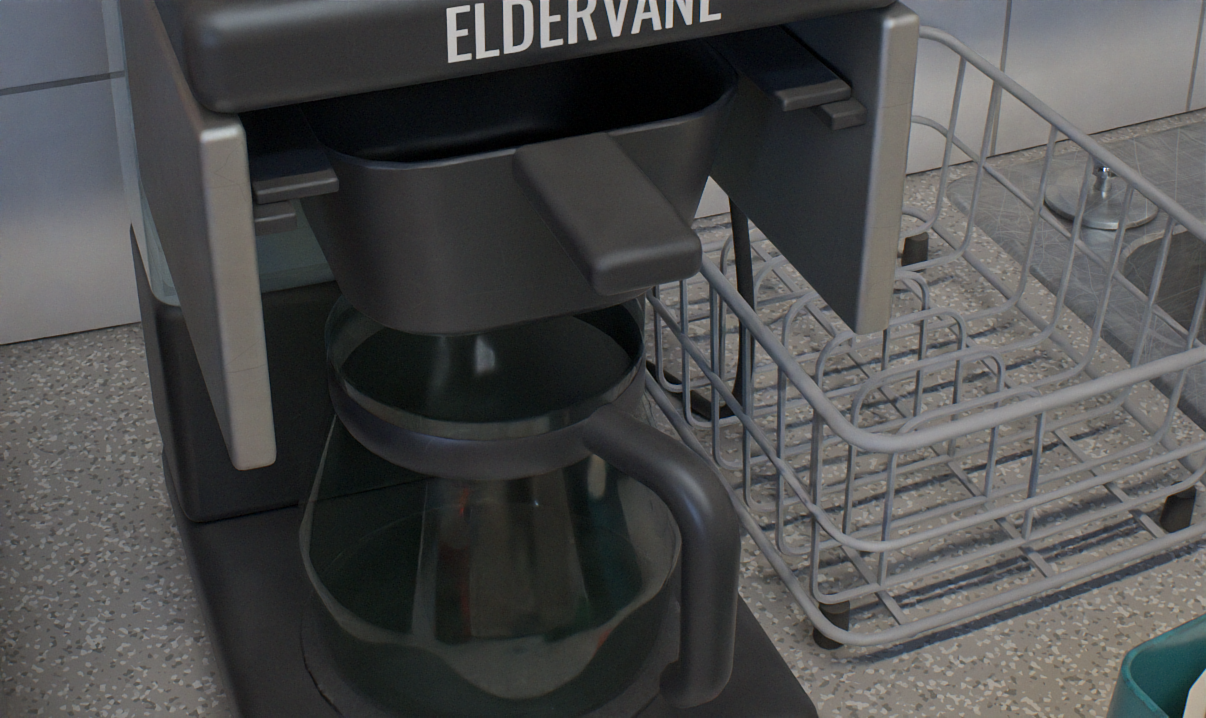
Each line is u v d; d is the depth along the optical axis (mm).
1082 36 971
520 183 439
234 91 397
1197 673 523
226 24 391
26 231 831
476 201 450
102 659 647
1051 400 574
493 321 477
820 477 599
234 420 431
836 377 800
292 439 648
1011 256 886
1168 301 911
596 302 484
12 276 838
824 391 790
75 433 785
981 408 768
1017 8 949
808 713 551
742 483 732
